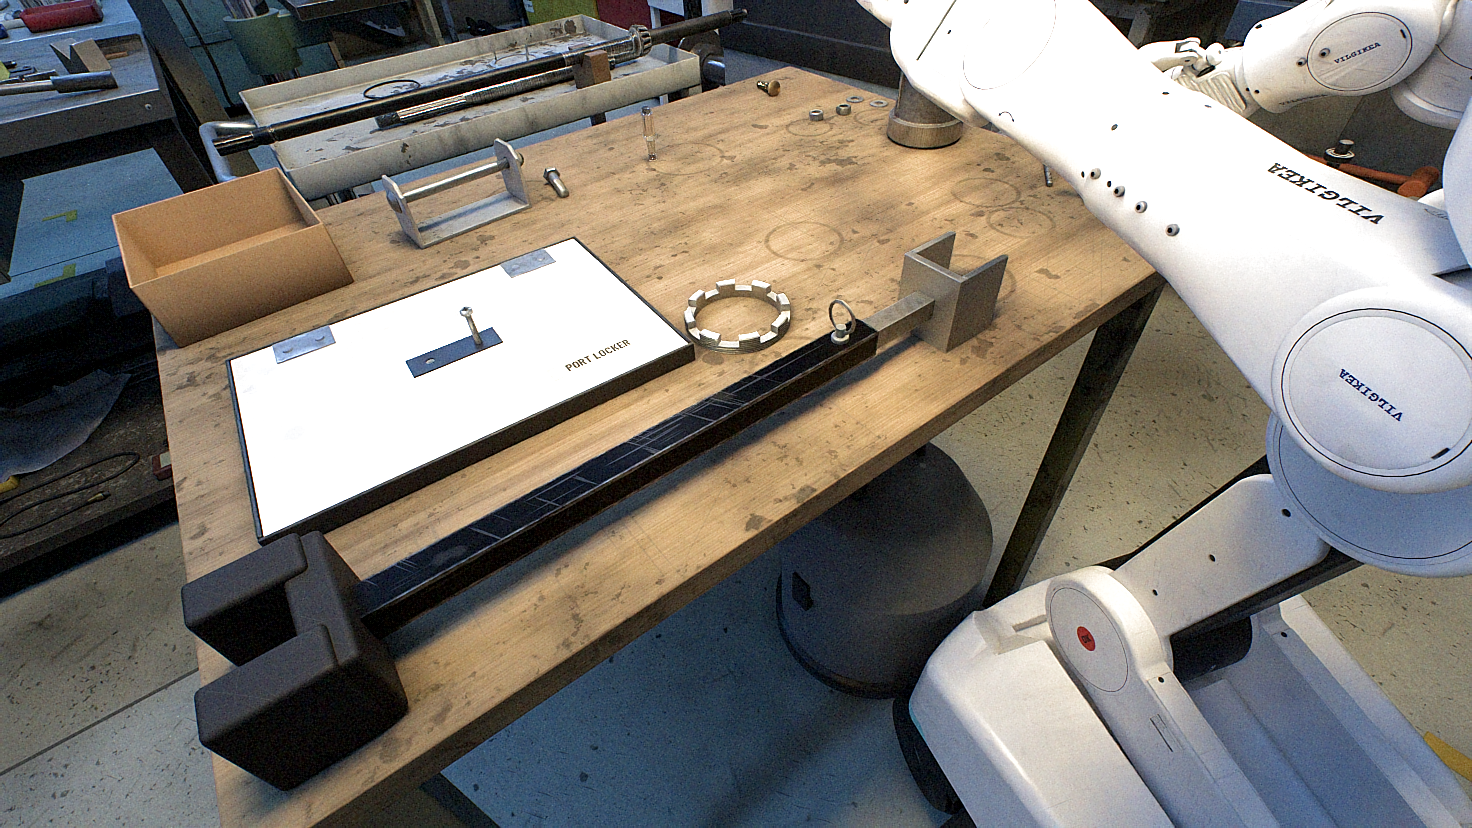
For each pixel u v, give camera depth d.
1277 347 0.301
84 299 2.079
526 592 0.417
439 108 1.065
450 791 0.488
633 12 3.293
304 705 0.313
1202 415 1.650
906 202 0.765
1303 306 0.286
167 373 0.608
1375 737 0.672
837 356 0.496
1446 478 0.249
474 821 0.510
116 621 1.401
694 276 0.676
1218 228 0.321
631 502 0.465
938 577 0.935
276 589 0.351
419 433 0.503
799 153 0.884
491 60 1.291
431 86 0.964
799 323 0.607
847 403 0.526
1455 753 1.073
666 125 0.986
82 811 1.132
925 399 0.524
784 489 0.465
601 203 0.810
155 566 1.500
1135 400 1.702
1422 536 0.424
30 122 1.044
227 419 0.556
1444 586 1.284
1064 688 0.814
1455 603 1.258
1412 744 0.747
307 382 0.557
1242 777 0.651
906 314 0.531
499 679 0.376
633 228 0.758
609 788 1.110
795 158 0.873
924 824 1.045
